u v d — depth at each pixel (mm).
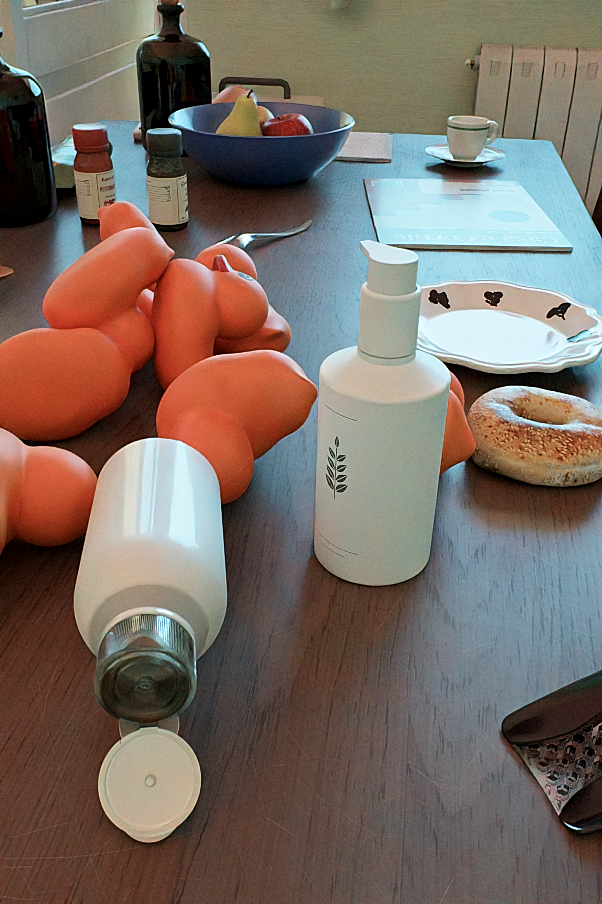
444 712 380
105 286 559
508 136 2265
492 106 2234
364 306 398
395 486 419
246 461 492
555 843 327
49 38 1626
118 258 564
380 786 347
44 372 541
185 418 497
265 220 1014
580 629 427
